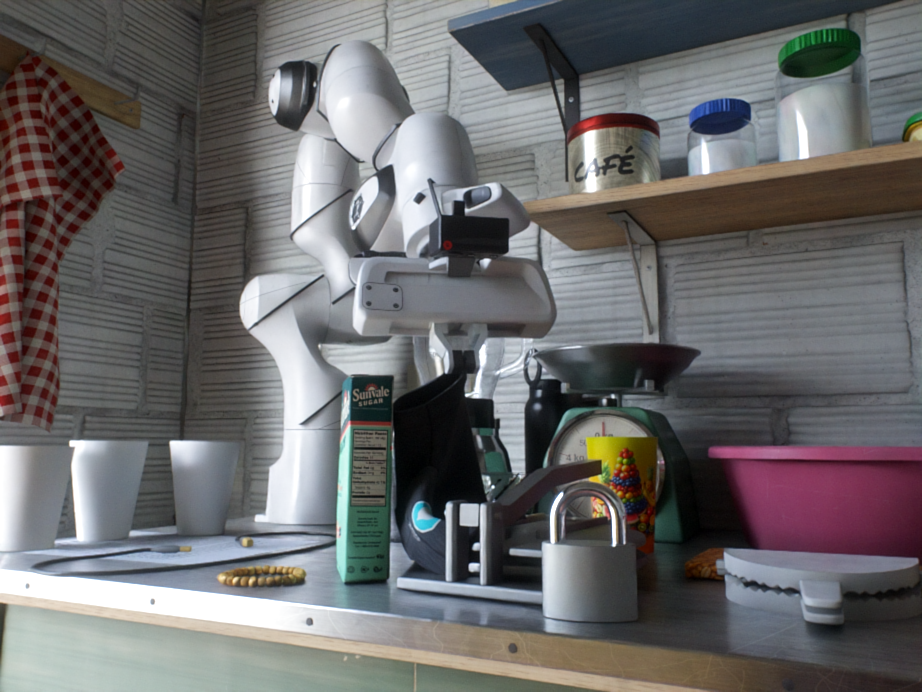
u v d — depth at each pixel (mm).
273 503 1168
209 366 1585
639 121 1057
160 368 1564
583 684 462
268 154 1585
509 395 1271
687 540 955
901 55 1066
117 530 935
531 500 665
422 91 1427
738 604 562
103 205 1459
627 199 988
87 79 1428
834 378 1054
